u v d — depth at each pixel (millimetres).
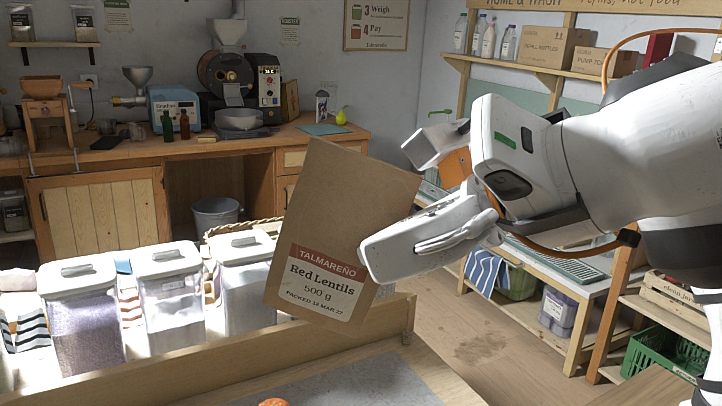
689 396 1010
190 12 2907
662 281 1925
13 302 1243
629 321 2520
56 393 723
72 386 732
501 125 321
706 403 798
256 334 867
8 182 2746
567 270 2205
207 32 2990
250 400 838
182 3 2870
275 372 908
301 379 892
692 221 358
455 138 397
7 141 2353
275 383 881
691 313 1840
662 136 285
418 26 3677
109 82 2829
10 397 698
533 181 315
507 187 324
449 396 872
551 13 2690
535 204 328
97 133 2634
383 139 3875
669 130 283
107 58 2783
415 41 3709
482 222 329
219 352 836
